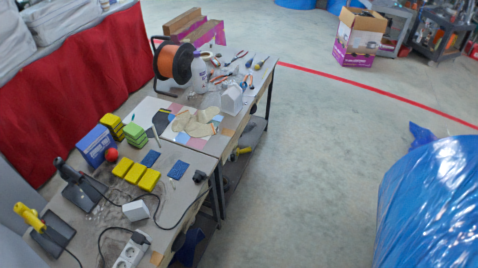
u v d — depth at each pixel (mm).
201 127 1129
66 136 1811
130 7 2018
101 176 943
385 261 902
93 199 829
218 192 1302
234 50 1664
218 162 1092
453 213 707
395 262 822
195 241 1333
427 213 802
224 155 1162
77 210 831
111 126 986
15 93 1254
